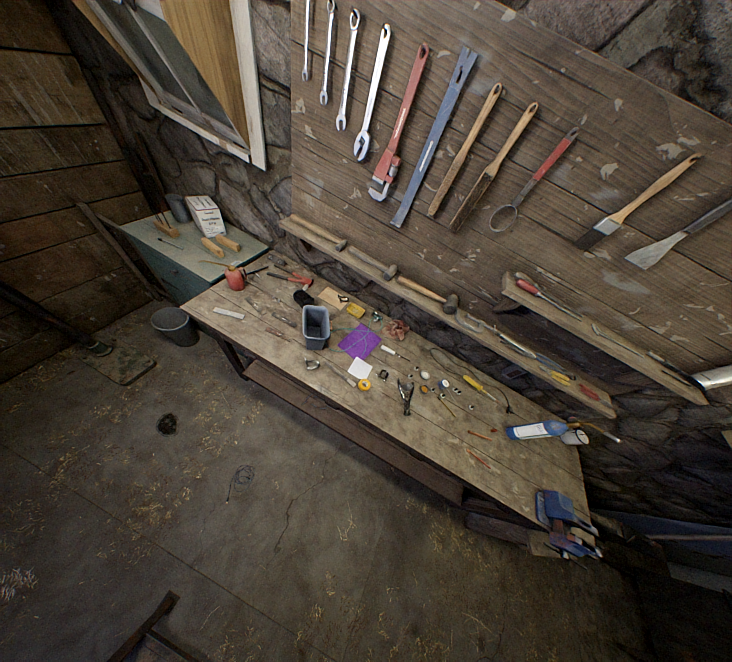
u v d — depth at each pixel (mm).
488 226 712
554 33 430
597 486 1579
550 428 870
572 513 807
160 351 1659
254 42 653
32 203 1065
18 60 860
